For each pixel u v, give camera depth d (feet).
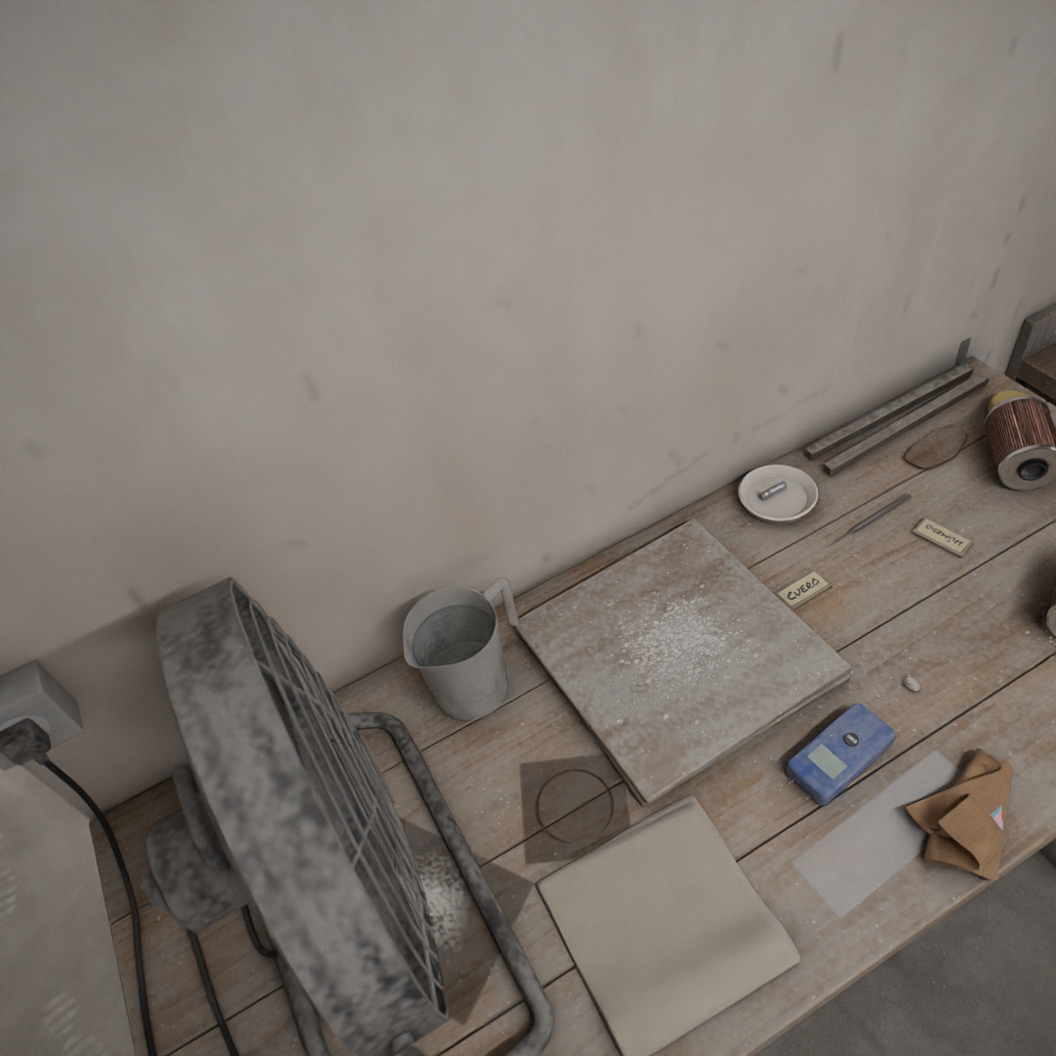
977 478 4.060
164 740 3.452
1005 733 3.243
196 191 2.233
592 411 3.469
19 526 2.574
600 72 2.573
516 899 3.084
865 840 3.057
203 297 2.414
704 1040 2.726
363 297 2.656
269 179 2.302
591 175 2.780
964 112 3.437
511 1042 2.793
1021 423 3.896
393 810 2.557
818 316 3.792
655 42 2.599
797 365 3.939
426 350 2.892
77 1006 5.743
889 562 3.816
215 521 2.909
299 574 3.247
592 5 2.434
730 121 2.913
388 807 2.384
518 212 2.734
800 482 4.146
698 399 3.747
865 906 2.918
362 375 2.831
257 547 3.067
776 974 2.796
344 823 1.946
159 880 2.272
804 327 3.792
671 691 3.455
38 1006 5.777
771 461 4.329
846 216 3.481
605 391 3.434
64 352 2.324
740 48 2.755
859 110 3.162
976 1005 5.075
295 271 2.497
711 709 3.380
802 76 2.942
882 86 3.144
